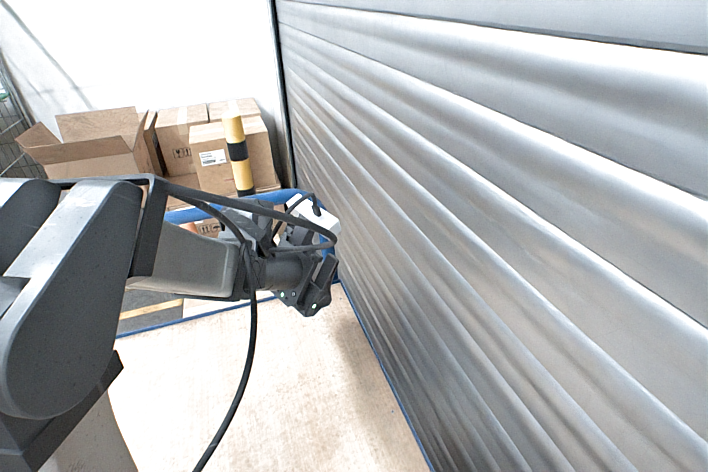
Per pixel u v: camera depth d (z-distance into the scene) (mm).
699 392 252
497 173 406
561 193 329
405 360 831
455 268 535
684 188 238
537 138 344
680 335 255
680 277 248
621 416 316
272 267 513
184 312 1284
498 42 364
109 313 210
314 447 519
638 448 305
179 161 2227
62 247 185
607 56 265
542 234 360
